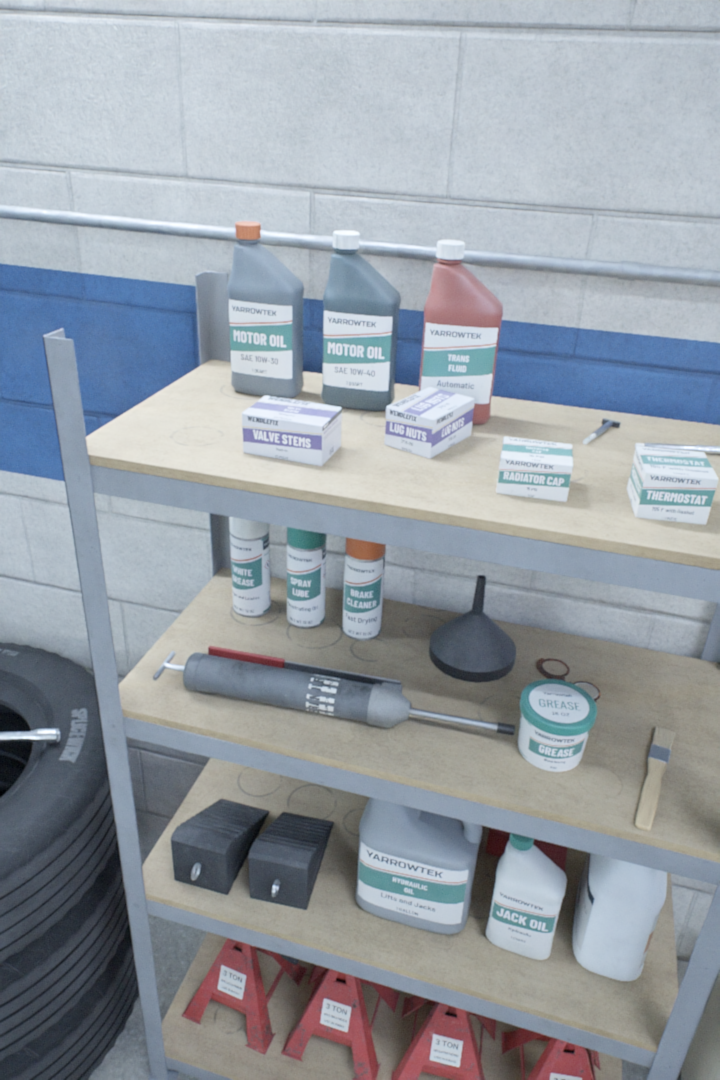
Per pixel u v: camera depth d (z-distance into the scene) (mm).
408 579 1462
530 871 1220
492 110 1087
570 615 1404
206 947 1790
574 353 1201
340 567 1491
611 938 1234
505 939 1296
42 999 1413
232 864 1372
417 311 1236
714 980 1093
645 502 889
